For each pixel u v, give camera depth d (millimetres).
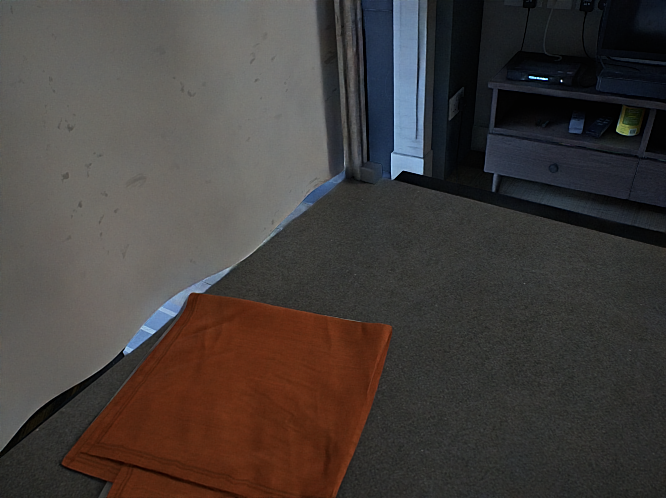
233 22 441
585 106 2139
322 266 514
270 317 441
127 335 447
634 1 1743
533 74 1866
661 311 437
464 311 453
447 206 583
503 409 373
